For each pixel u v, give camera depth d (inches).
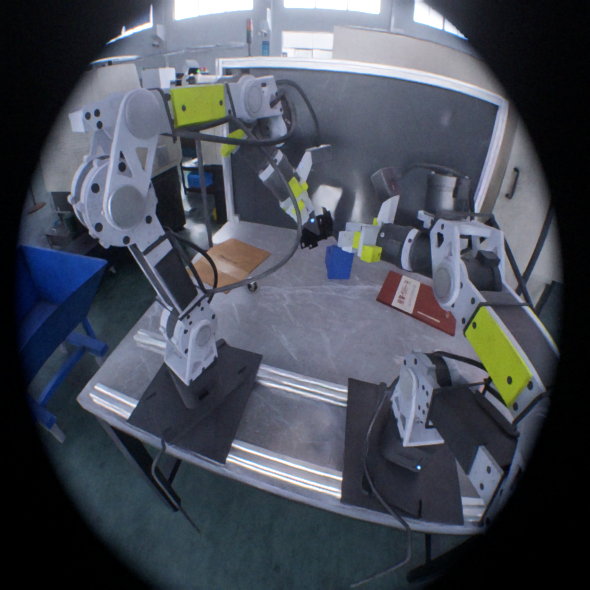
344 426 20.41
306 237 21.17
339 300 32.07
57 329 36.25
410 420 14.28
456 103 30.10
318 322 29.04
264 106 15.01
